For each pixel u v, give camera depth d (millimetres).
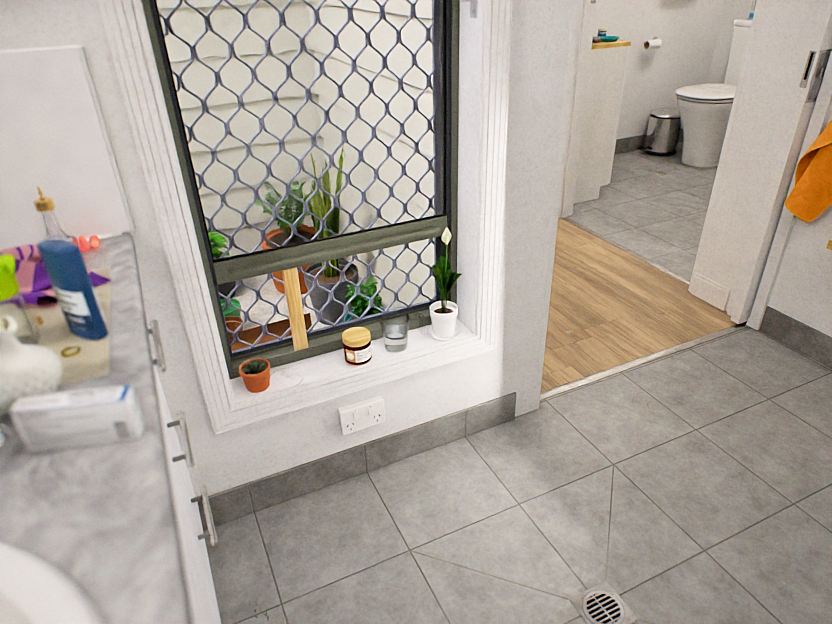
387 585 1288
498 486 1521
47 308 811
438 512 1454
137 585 443
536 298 1565
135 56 926
